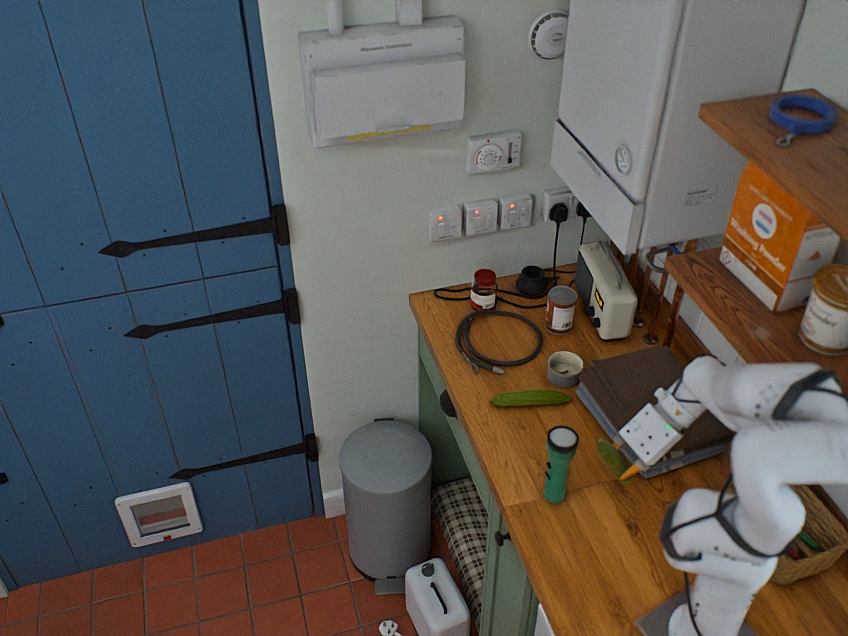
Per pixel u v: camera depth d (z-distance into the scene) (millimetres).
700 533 1224
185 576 2644
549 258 2386
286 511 2752
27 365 2097
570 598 1585
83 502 2454
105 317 2075
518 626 1911
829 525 1616
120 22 1654
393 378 2507
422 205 2142
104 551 2615
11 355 2065
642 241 1751
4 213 1831
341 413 2537
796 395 1154
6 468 2287
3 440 2224
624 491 1780
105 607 2562
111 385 2214
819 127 1377
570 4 1785
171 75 1748
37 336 2052
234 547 2727
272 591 2601
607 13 1635
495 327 2200
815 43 1500
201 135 1850
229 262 2080
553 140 2006
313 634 2490
